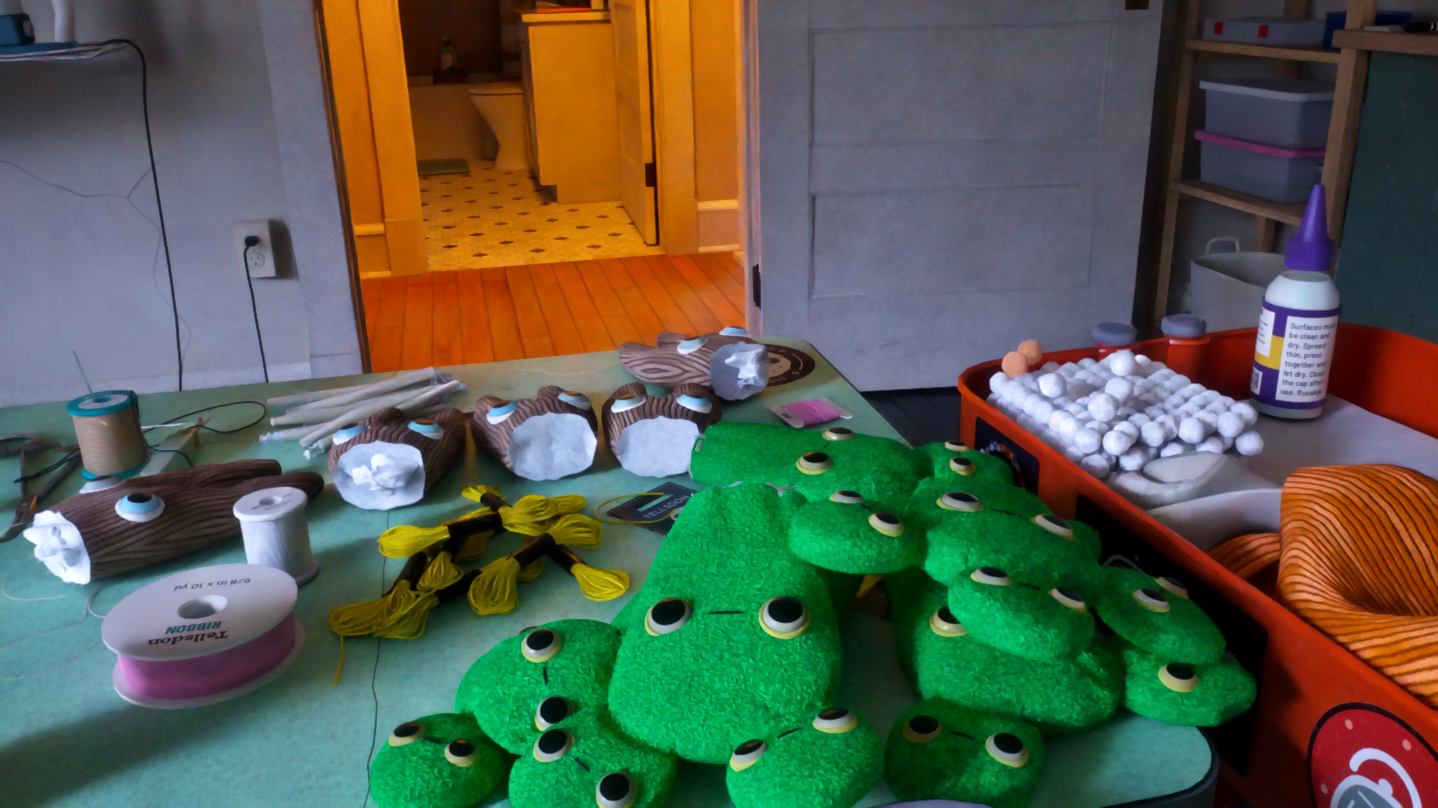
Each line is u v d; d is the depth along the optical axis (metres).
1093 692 0.393
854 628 0.467
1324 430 0.696
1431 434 0.719
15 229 2.370
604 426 0.626
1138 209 2.744
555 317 3.539
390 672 0.445
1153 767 0.384
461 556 0.521
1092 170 2.701
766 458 0.570
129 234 2.423
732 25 4.058
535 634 0.392
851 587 0.466
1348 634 0.406
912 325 2.790
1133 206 2.741
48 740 0.410
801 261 2.709
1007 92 2.631
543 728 0.376
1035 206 2.729
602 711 0.378
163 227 2.206
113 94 2.329
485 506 0.558
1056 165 2.689
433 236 4.661
